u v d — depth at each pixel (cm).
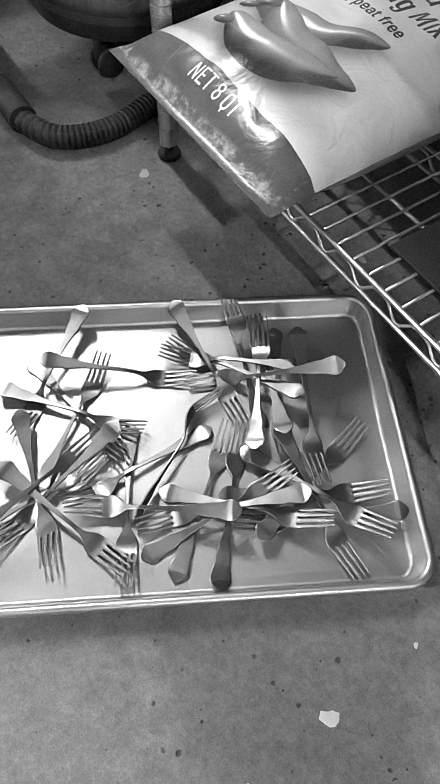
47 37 96.1
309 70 55.4
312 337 67.3
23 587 52.9
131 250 73.4
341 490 57.9
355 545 55.5
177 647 50.8
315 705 48.8
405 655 50.9
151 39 62.5
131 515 56.4
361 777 46.4
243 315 64.5
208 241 74.5
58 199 77.6
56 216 76.0
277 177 52.8
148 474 58.5
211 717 48.2
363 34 57.2
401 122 55.6
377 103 54.7
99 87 89.8
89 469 58.7
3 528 55.0
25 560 54.1
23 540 55.0
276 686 49.4
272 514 54.9
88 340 66.4
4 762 46.3
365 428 60.2
